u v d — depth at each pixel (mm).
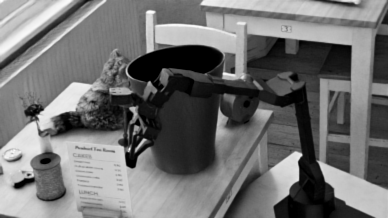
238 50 2701
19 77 2877
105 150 1939
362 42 3054
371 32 3022
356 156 3313
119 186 1984
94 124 2416
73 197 2137
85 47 3292
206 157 2199
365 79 3126
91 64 3363
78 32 3222
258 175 2495
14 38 2949
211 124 2160
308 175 2191
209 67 2216
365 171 3353
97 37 3375
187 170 2188
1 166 2238
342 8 3099
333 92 4072
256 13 3145
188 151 2155
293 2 3180
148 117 1910
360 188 2362
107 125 2406
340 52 3436
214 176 2181
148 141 1915
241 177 2327
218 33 2718
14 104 2871
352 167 3346
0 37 2940
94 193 2017
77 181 2011
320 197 2187
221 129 2388
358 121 3229
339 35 3084
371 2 3132
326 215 2197
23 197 2151
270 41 4515
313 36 3127
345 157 3563
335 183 2391
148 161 2264
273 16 3123
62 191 2144
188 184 2156
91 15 3301
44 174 2090
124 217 2041
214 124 2177
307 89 4116
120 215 2011
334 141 3432
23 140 2404
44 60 3016
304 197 2204
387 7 3340
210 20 3258
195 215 2038
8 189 2188
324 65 3341
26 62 2937
